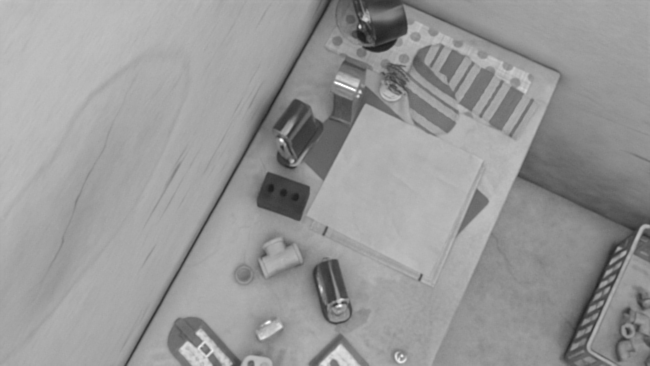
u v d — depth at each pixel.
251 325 1.556
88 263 1.143
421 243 1.602
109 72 0.944
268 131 1.685
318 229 1.615
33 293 1.016
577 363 2.087
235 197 1.639
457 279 1.582
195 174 1.429
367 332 1.551
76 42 0.843
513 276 2.196
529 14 1.607
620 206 2.138
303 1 1.593
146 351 1.542
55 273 1.052
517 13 1.623
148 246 1.360
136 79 1.023
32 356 1.101
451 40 1.749
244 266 1.587
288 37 1.606
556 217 2.249
